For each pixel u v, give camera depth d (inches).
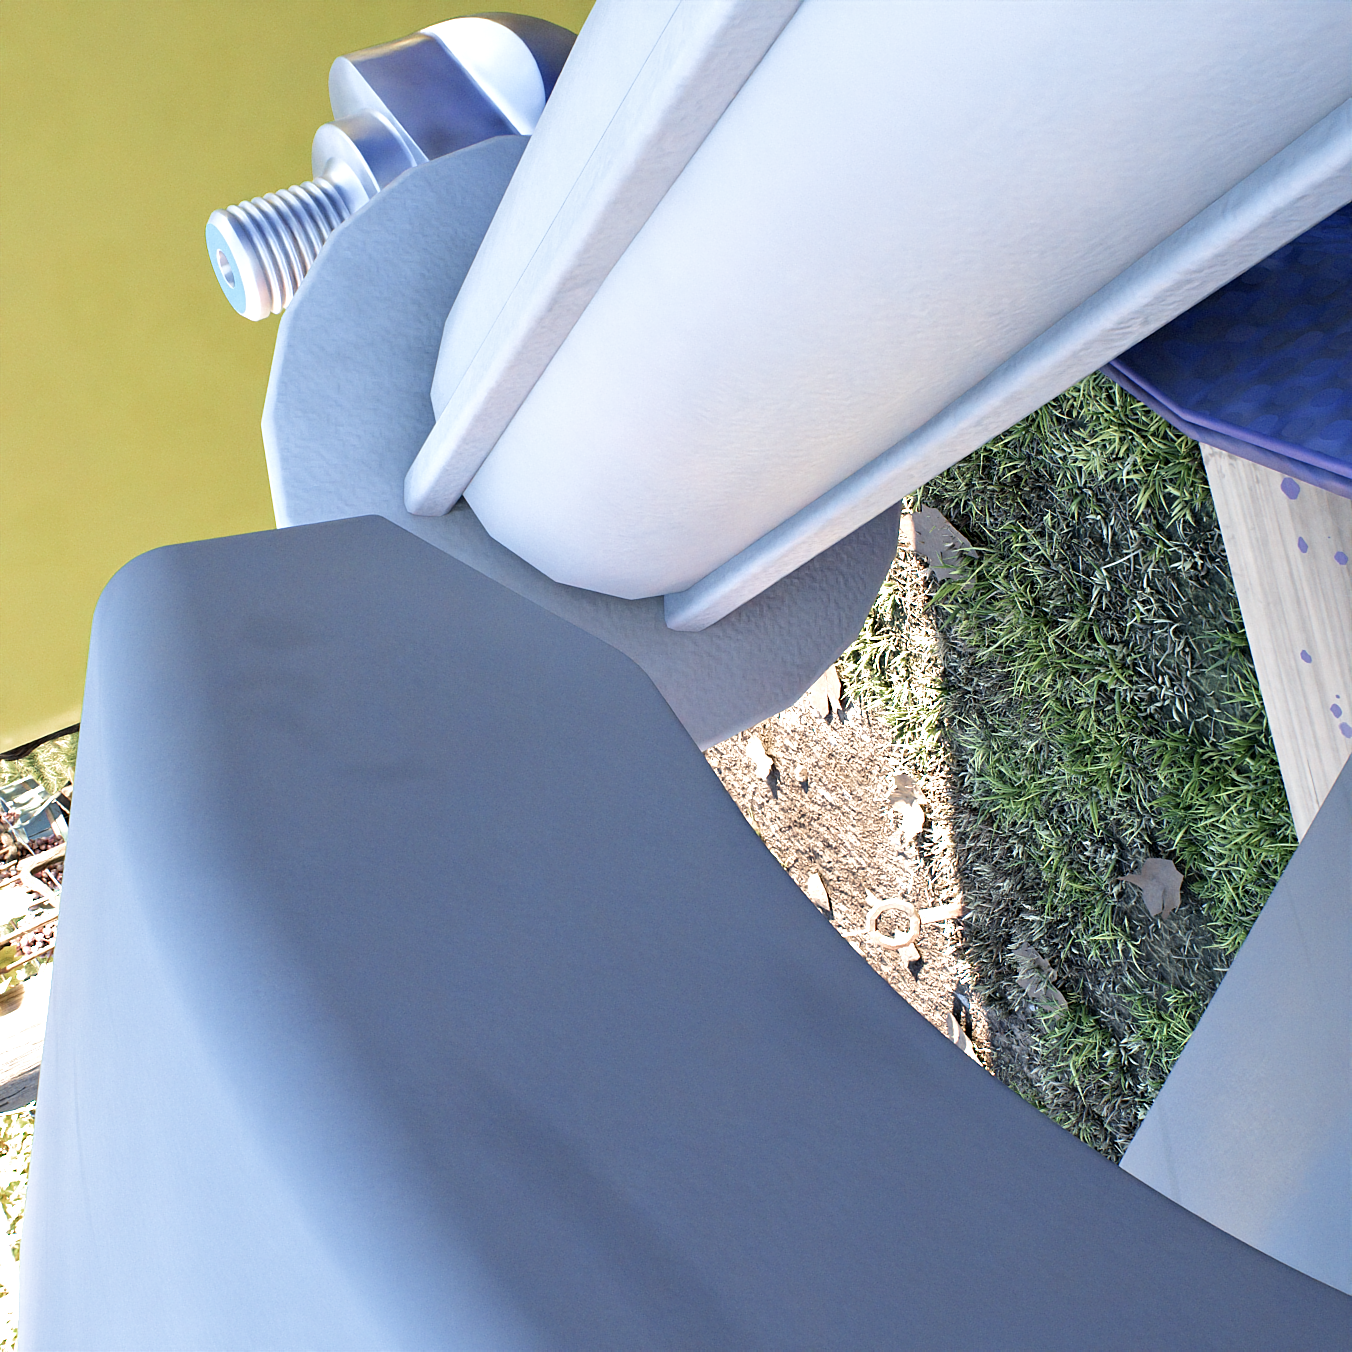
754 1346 2.30
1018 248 3.55
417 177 6.70
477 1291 2.29
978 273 3.67
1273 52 2.86
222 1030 2.72
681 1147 2.55
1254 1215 5.55
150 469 33.86
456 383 5.88
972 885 79.20
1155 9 2.80
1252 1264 2.62
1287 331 4.57
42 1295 4.30
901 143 3.36
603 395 4.84
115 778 3.45
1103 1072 76.70
